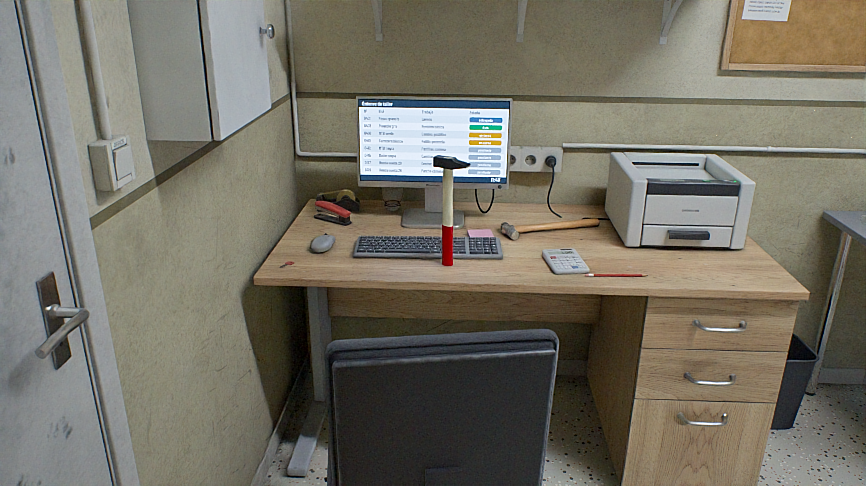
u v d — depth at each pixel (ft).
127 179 3.887
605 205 7.796
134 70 4.161
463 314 8.191
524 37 7.532
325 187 8.287
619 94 7.701
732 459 6.635
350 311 8.257
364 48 7.666
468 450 4.238
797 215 8.101
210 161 5.456
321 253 6.653
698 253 6.713
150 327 4.467
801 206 8.058
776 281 6.094
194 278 5.188
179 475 4.986
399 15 7.517
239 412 6.330
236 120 4.595
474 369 3.965
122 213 4.061
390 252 6.563
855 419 8.139
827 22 7.262
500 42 7.565
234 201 6.054
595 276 6.169
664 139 7.858
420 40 7.603
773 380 6.293
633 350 6.500
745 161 7.900
